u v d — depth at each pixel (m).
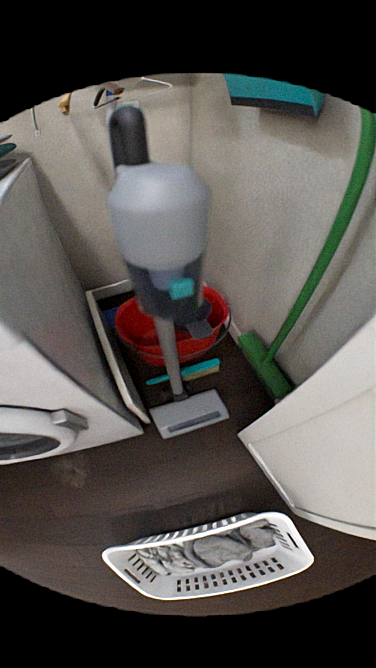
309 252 0.550
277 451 0.694
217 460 0.975
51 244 0.644
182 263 0.284
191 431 1.037
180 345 0.999
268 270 0.750
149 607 0.412
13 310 0.268
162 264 0.276
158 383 1.139
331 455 0.418
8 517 0.740
